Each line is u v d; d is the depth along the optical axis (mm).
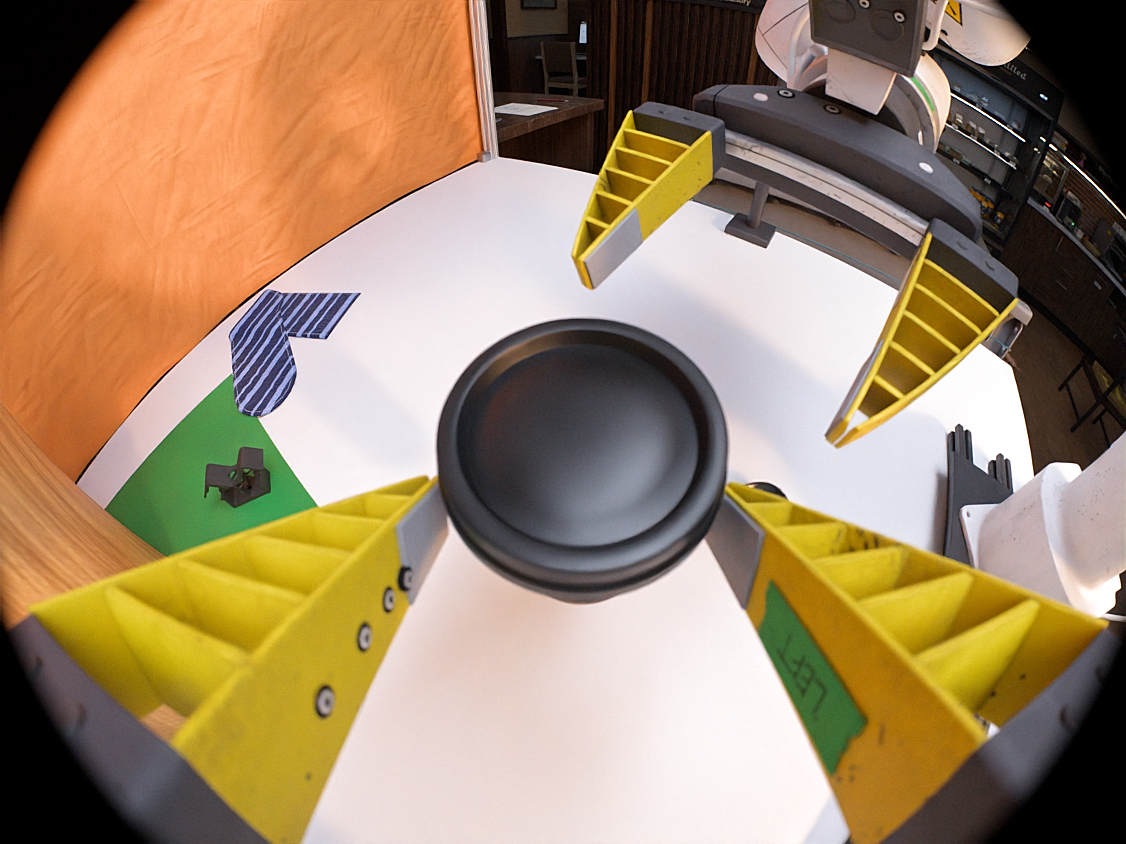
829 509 253
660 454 78
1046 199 1448
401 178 553
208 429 299
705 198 943
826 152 113
